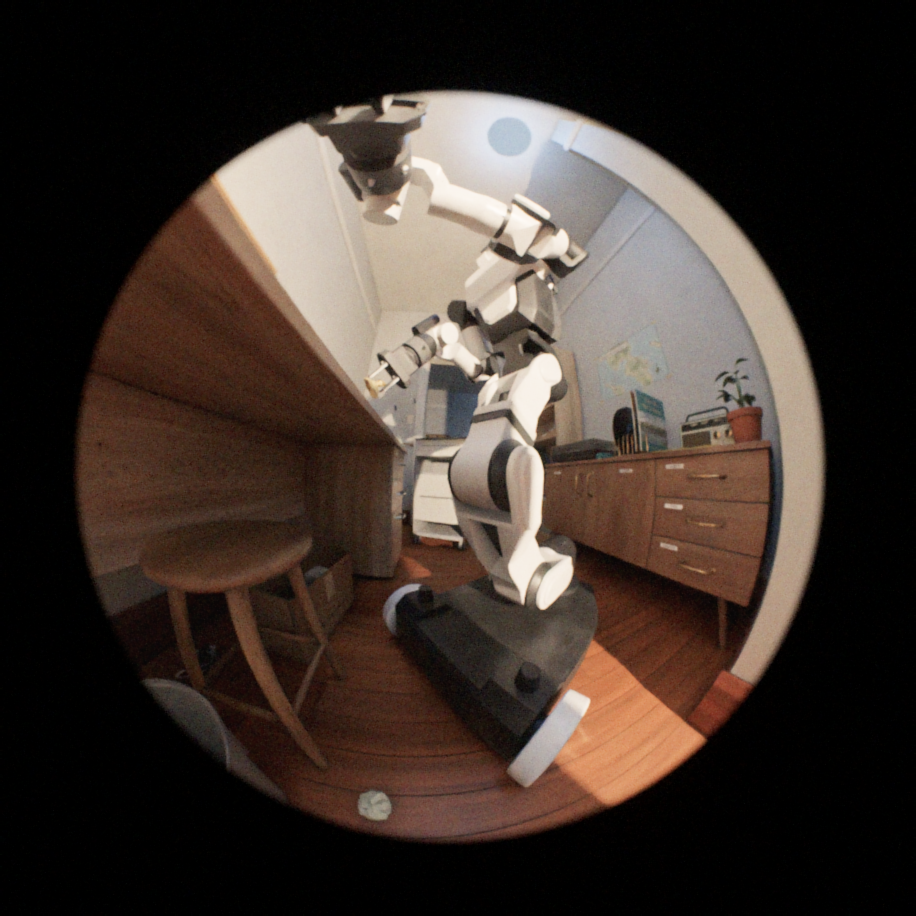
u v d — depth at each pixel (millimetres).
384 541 904
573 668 248
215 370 164
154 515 154
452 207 165
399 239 1179
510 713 167
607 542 776
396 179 98
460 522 447
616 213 530
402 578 949
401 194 136
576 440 1478
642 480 620
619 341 1002
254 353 160
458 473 383
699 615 319
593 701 226
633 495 661
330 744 135
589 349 1327
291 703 194
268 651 310
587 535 925
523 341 444
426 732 209
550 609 470
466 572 1062
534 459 326
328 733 158
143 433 128
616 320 977
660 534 504
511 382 454
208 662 163
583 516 978
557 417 1464
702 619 293
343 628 515
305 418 464
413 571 1042
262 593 325
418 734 202
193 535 154
